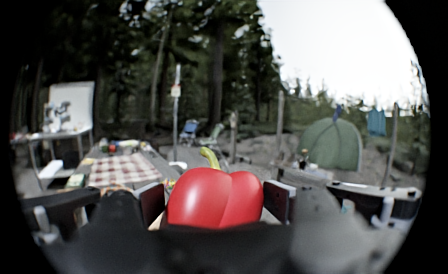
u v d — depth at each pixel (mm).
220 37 7217
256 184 88
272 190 82
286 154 4042
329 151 2831
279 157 1972
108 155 954
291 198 61
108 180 547
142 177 687
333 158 2661
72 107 1562
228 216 71
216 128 3831
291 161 1841
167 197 539
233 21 6856
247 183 86
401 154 1225
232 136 3084
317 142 3319
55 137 902
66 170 1190
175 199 75
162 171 810
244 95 6312
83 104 1751
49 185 818
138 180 642
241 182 87
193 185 78
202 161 3302
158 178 711
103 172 621
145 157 1041
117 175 630
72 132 1128
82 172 551
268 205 85
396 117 600
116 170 699
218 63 7485
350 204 1197
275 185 78
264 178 2429
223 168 2915
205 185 78
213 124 7869
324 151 2952
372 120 976
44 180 806
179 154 3758
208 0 5852
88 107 1850
